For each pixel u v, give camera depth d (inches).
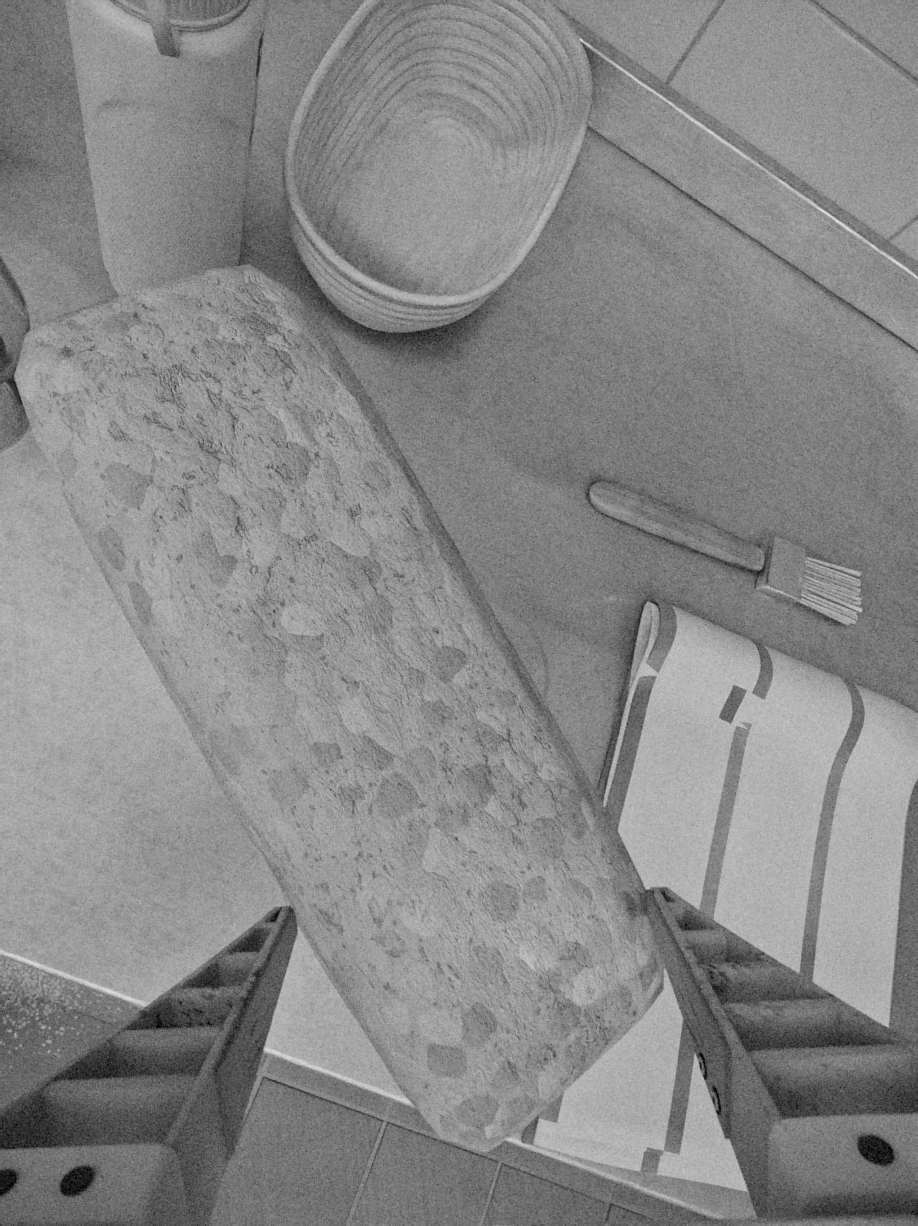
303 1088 45.70
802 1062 4.99
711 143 21.60
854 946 18.89
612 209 22.15
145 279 15.57
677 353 21.70
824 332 23.82
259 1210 43.54
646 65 21.02
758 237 23.55
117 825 14.56
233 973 6.70
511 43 20.01
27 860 13.97
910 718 20.63
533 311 20.42
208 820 15.09
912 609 22.37
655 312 21.79
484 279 18.27
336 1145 45.52
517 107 20.68
